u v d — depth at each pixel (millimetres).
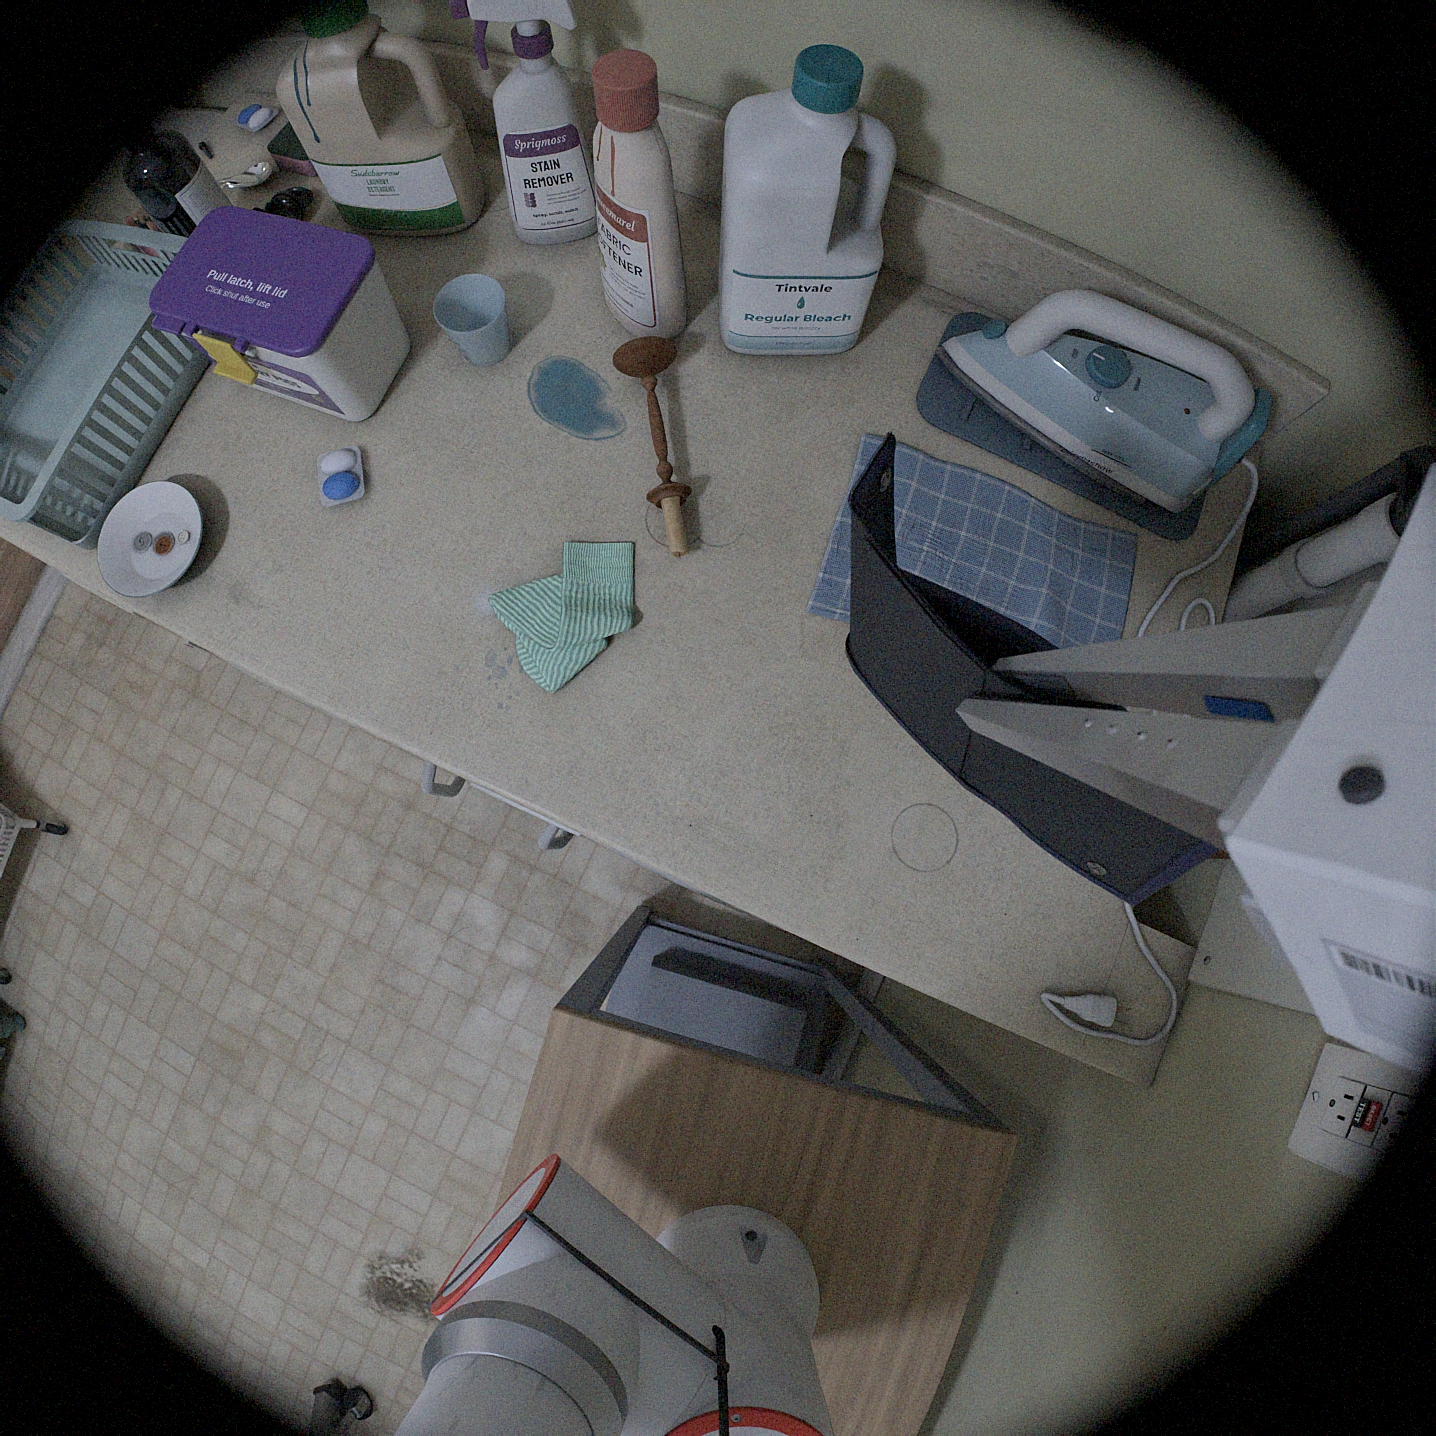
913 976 570
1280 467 683
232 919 1463
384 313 592
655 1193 550
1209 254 517
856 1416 517
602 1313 343
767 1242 512
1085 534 631
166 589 622
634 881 1480
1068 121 474
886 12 452
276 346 524
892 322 667
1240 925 522
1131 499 627
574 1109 561
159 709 1537
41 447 646
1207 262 525
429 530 631
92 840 1487
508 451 643
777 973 1308
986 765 270
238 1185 1369
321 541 629
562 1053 568
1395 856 75
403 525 632
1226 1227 409
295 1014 1432
